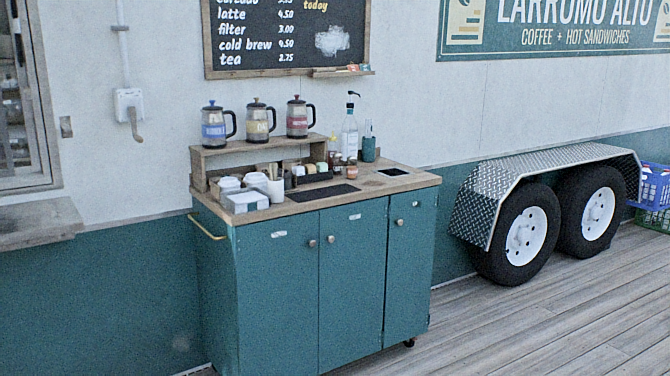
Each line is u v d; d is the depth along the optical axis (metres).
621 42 3.645
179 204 2.184
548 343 2.694
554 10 3.167
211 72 2.089
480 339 2.716
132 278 2.153
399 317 2.433
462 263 3.316
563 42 3.293
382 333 2.388
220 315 2.110
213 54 2.086
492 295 3.159
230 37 2.107
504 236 3.027
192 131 2.135
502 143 3.231
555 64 3.318
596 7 3.387
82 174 1.947
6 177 1.825
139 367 2.273
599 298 3.144
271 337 2.051
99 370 2.177
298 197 2.028
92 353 2.142
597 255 3.734
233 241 1.865
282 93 2.315
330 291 2.158
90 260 2.042
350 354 2.318
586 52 3.452
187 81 2.072
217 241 2.004
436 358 2.556
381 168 2.466
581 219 3.467
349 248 2.155
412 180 2.285
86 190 1.969
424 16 2.641
